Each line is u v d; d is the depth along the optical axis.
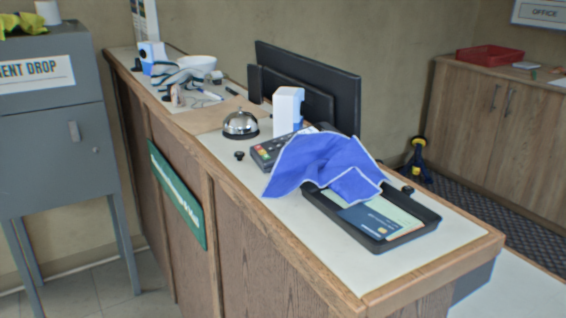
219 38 1.967
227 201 0.853
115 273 2.021
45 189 1.496
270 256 0.720
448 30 2.776
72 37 1.360
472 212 2.514
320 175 0.688
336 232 0.591
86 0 1.625
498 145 2.477
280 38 2.137
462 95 2.612
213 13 1.906
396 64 2.645
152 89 1.203
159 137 1.275
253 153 0.776
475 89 2.524
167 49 1.700
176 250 1.458
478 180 2.654
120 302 1.854
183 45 1.891
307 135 0.787
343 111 1.004
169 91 1.105
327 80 1.022
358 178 0.697
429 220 0.608
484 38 2.863
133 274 1.840
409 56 2.678
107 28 1.702
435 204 0.659
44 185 1.489
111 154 1.572
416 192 0.692
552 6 2.438
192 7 1.847
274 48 1.208
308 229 0.598
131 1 1.627
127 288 1.931
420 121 2.992
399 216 0.620
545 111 2.198
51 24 1.488
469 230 0.597
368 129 2.741
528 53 2.631
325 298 0.517
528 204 2.399
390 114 2.797
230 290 0.985
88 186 1.574
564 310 0.840
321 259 0.540
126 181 2.000
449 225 0.608
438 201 0.668
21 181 1.444
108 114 1.836
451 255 0.548
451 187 2.782
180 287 1.559
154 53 1.284
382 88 2.662
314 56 2.291
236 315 0.989
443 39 2.784
